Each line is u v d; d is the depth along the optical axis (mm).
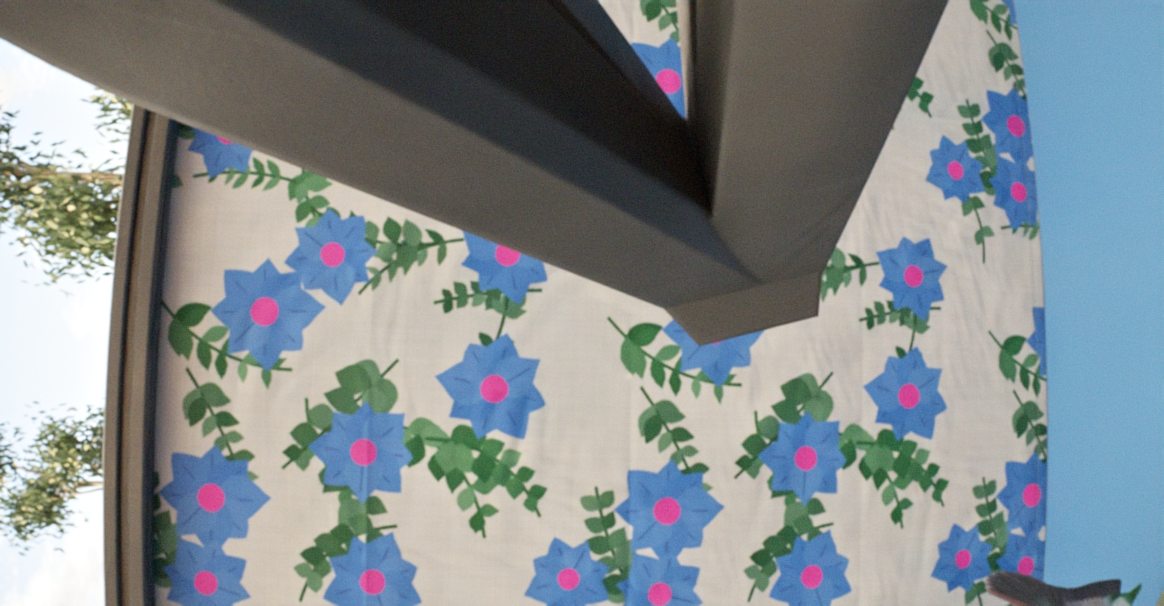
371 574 629
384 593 628
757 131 55
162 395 619
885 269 731
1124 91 651
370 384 648
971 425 727
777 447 694
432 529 641
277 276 647
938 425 721
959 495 716
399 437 646
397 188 51
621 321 686
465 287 670
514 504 654
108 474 577
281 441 631
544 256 64
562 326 678
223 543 613
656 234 63
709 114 61
